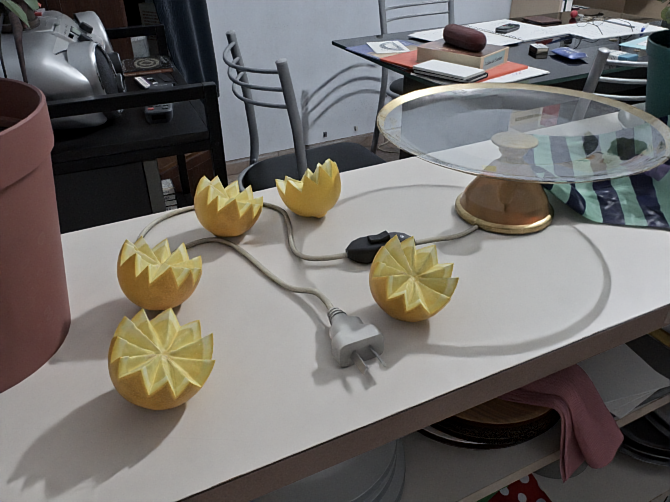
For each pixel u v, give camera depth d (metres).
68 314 0.418
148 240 0.528
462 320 0.421
